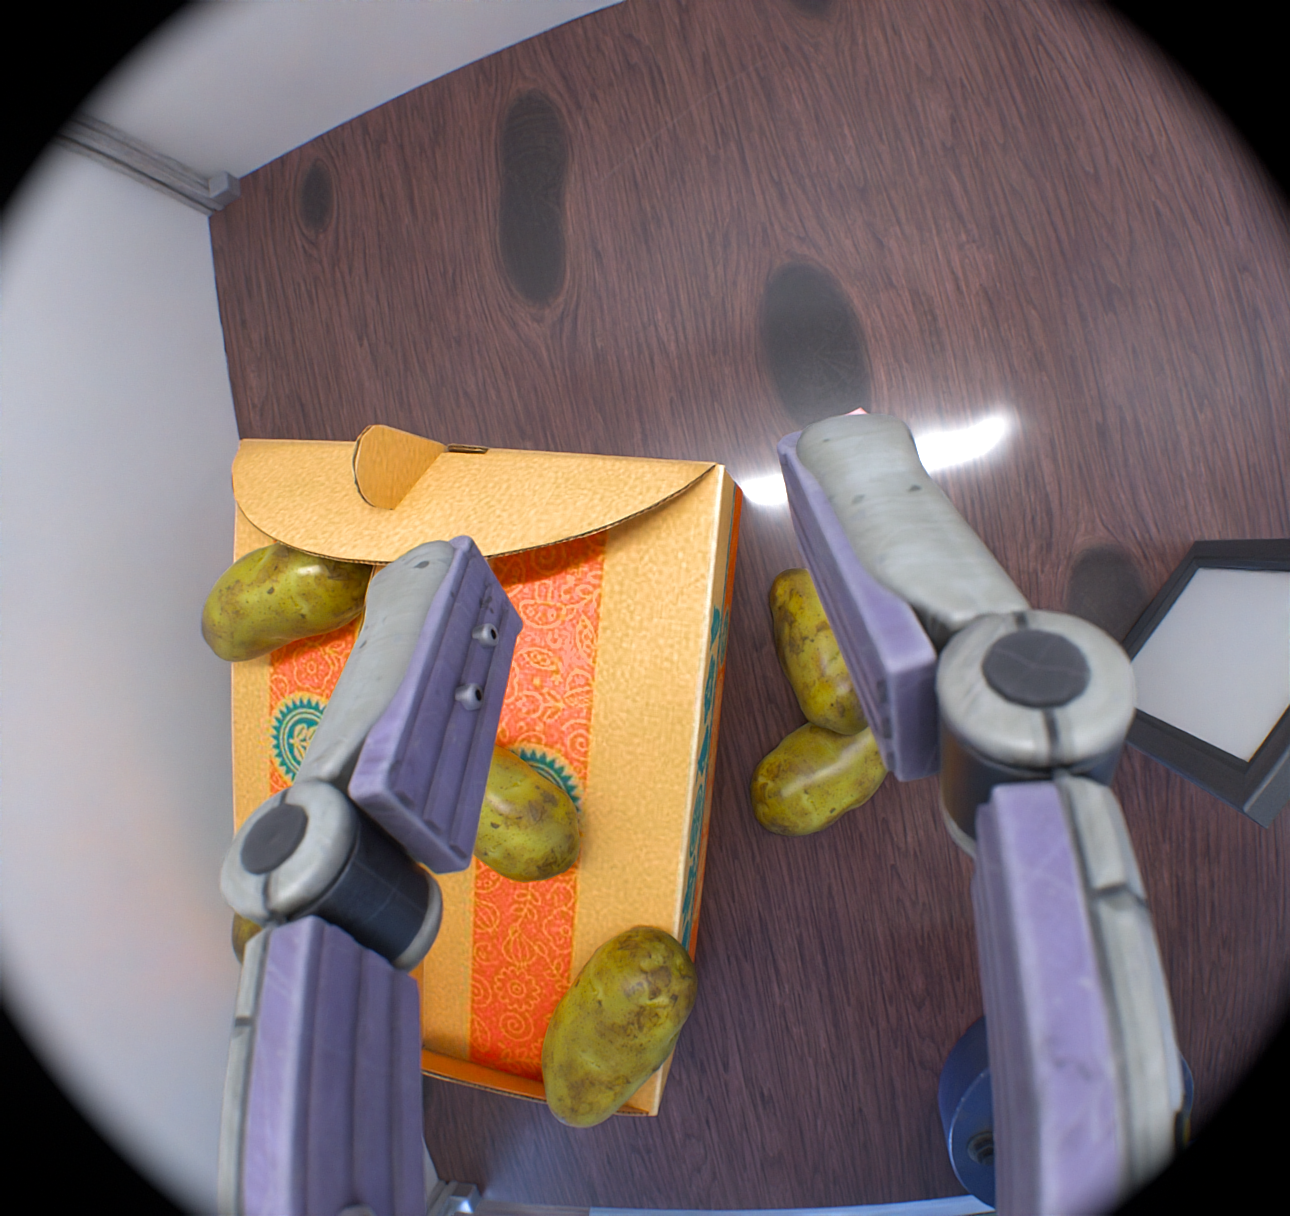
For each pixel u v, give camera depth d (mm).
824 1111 450
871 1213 864
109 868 344
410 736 57
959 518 54
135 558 404
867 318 403
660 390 435
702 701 330
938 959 424
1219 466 363
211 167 473
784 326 414
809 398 415
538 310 449
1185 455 367
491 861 304
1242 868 375
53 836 316
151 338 439
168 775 397
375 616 71
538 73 435
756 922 450
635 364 437
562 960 352
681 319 428
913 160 387
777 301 414
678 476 306
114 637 379
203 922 395
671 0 410
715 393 427
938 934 423
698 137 415
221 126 434
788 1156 459
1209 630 316
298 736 379
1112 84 353
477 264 456
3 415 325
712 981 461
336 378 488
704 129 414
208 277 501
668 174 422
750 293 417
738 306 420
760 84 403
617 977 298
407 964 55
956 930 420
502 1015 364
